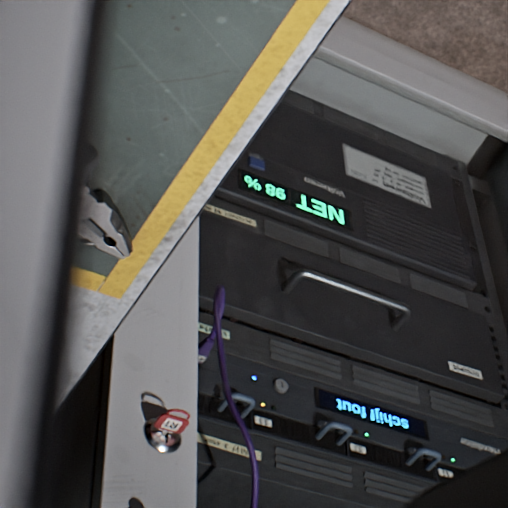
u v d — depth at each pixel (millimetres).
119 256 725
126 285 758
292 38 650
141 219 723
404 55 1691
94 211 696
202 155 696
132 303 770
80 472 925
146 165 696
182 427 938
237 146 696
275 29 646
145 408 951
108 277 751
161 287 1055
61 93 50
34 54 50
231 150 697
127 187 705
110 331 784
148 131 680
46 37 52
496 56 1750
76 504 906
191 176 706
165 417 927
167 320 1031
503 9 1697
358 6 1664
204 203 724
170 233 734
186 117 677
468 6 1687
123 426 927
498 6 1693
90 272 747
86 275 748
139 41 640
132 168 696
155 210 720
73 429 980
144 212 720
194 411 977
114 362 966
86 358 798
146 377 974
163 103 669
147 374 977
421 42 1718
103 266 745
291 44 653
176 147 690
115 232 711
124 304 769
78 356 796
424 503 99
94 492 888
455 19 1699
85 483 906
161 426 933
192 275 1088
